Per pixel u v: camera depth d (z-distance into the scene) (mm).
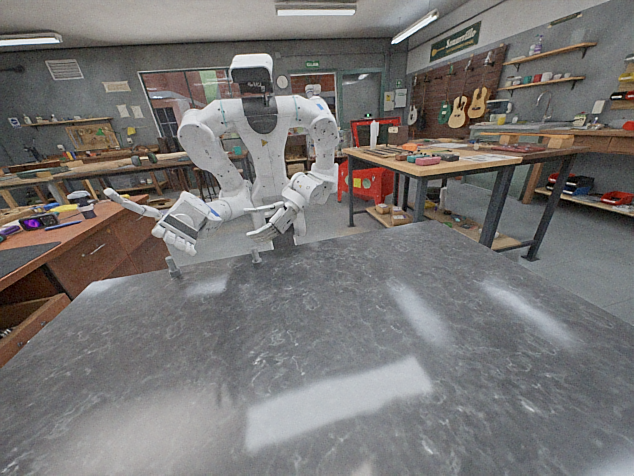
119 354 462
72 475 294
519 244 1669
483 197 3110
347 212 3000
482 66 3505
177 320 536
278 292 600
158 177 5133
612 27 2141
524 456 278
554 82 2611
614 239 1931
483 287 555
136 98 4447
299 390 373
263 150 801
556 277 1568
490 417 318
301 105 768
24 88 4016
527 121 3030
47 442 330
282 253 781
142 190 5173
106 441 327
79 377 421
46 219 1069
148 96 4521
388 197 3425
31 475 296
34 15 2816
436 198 2737
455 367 386
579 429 296
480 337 433
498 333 438
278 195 921
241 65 653
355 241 817
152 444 320
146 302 604
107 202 1425
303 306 546
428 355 410
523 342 416
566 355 387
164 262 1615
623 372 354
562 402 326
